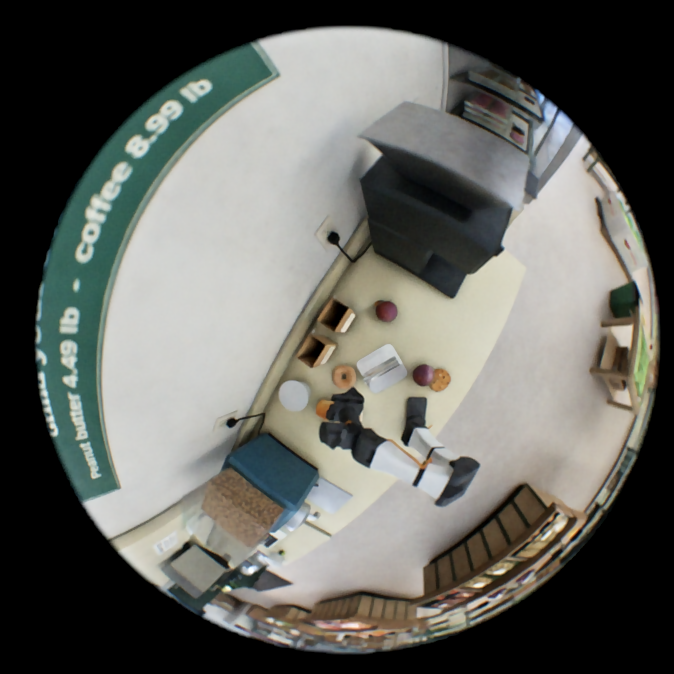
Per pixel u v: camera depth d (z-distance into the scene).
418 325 0.768
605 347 1.011
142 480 0.284
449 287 0.718
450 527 1.493
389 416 0.783
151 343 0.254
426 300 0.763
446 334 0.748
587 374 1.217
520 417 1.425
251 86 0.100
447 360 0.746
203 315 0.350
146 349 0.246
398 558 1.578
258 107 0.147
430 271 0.732
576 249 1.234
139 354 0.234
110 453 0.172
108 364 0.169
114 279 0.138
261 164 0.248
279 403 0.868
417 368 0.699
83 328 0.105
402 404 0.775
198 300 0.320
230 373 0.544
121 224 0.110
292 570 1.854
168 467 0.402
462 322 0.736
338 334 0.824
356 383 0.808
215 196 0.224
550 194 1.272
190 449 0.496
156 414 0.315
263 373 0.744
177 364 0.337
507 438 1.443
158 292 0.228
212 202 0.227
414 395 0.767
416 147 0.221
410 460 0.423
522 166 0.183
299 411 0.851
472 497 1.476
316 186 0.402
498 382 1.489
